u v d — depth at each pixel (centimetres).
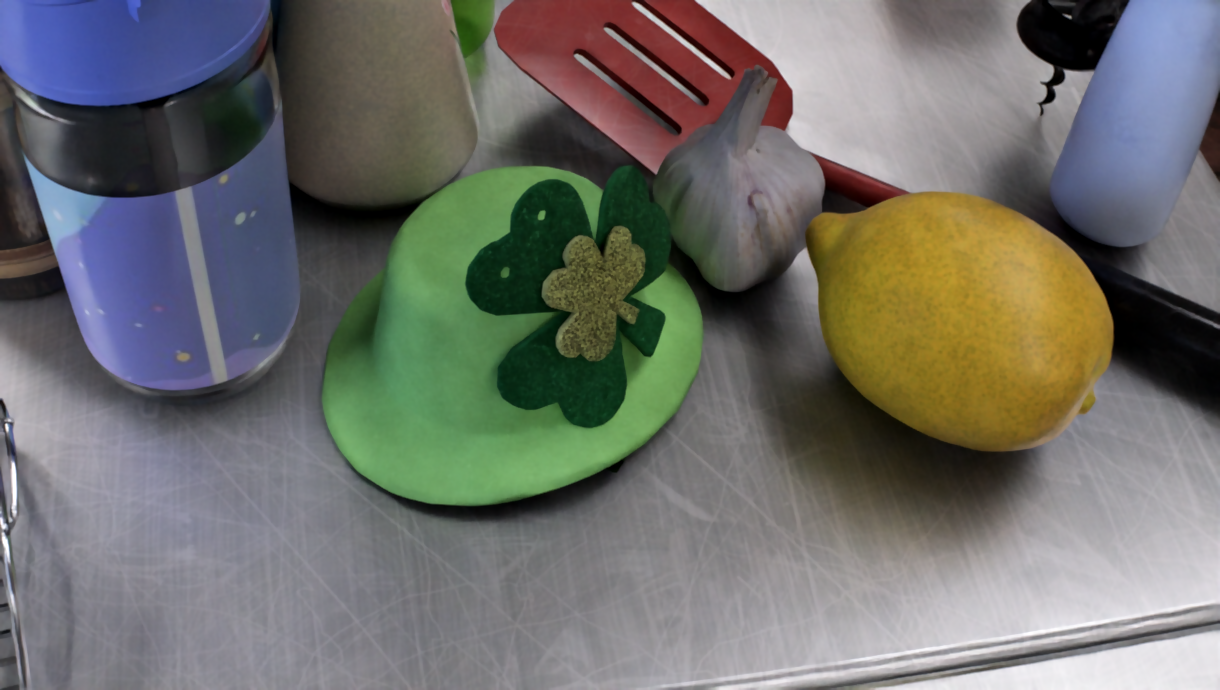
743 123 45.0
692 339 45.3
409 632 39.4
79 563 39.9
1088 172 48.2
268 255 40.7
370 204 48.0
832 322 42.5
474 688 38.4
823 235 44.3
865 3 59.3
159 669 38.0
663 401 43.5
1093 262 47.3
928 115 54.8
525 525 41.8
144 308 39.5
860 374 42.3
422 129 46.9
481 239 41.8
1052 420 40.5
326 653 38.7
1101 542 42.6
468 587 40.4
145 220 36.8
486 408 41.4
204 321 40.4
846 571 41.5
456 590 40.3
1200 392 46.7
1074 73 57.4
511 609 40.0
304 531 41.2
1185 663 40.0
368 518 41.6
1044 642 40.5
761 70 44.1
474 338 40.0
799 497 43.1
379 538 41.2
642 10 57.9
